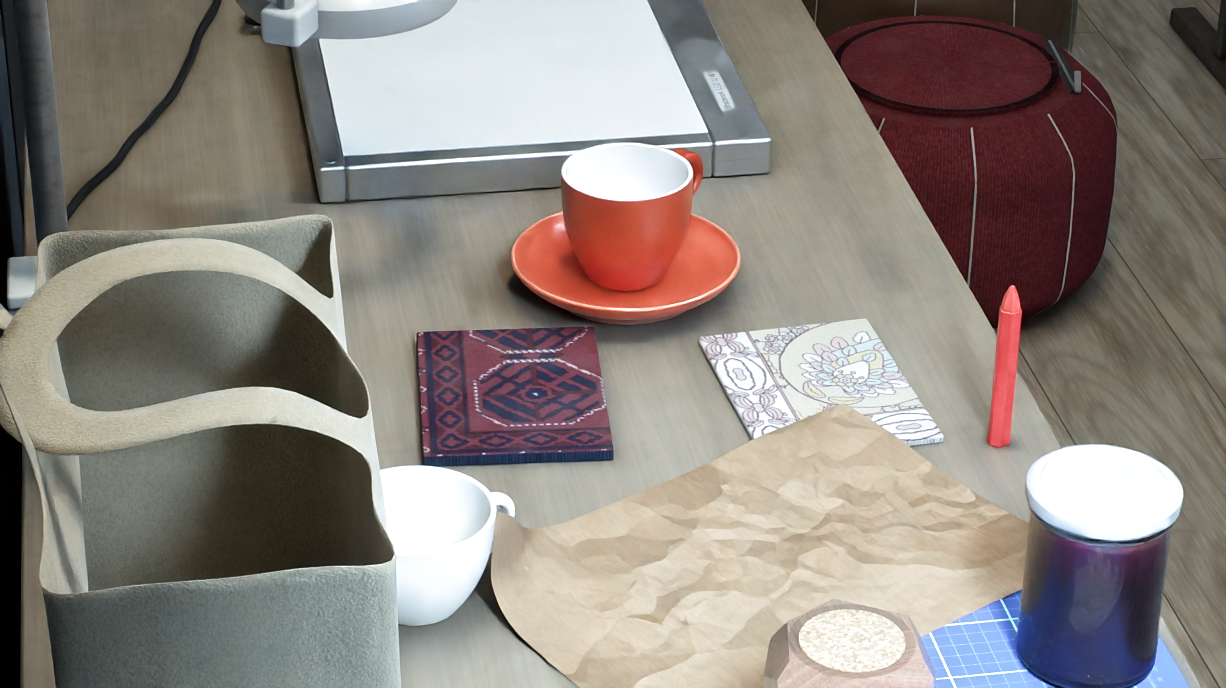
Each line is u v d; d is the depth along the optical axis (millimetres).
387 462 1823
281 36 1871
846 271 2052
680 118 2200
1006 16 4170
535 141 2162
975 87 3745
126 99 2287
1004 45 3864
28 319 1337
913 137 3657
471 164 2137
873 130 2254
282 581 1189
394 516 1704
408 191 2139
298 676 1217
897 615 1527
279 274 1365
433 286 2025
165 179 2165
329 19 1891
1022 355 3756
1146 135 4337
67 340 1476
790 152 2218
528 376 1900
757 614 1677
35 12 1903
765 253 2074
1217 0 4792
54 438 1274
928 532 1756
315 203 2134
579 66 2282
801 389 1898
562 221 2066
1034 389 3680
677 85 2253
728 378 1909
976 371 1931
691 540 1747
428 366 1910
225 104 2282
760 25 2430
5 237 2720
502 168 2143
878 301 2014
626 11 2378
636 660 1636
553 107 2215
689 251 2050
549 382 1894
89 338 1477
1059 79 3787
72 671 1189
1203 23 4632
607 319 1980
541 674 1630
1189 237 4050
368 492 1448
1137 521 1551
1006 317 1801
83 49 2371
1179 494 1576
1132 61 4573
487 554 1656
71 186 2153
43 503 1241
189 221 2107
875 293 2024
